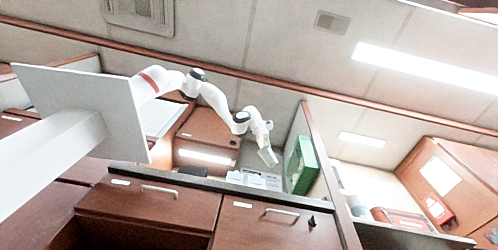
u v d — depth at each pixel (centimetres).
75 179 84.9
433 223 166.0
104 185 70.8
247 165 177.9
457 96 185.0
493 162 169.2
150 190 73.1
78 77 55.9
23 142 46.1
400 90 184.9
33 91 59.2
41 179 46.8
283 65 178.3
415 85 181.5
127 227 65.0
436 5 134.8
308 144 123.0
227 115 124.7
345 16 154.7
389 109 182.0
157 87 87.6
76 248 66.5
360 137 195.5
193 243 68.5
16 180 41.7
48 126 52.1
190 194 75.3
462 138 192.7
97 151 71.4
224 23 162.3
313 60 174.4
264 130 100.3
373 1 148.4
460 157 163.1
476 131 187.2
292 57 174.0
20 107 116.9
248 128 200.4
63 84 57.3
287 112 187.8
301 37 164.8
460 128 186.4
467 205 145.7
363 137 196.2
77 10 163.1
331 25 158.3
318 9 153.2
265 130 100.3
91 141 59.8
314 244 69.5
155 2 153.2
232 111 190.6
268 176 170.4
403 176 206.1
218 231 66.0
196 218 68.0
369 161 215.4
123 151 70.7
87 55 158.3
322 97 177.5
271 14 156.8
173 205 70.2
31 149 44.6
